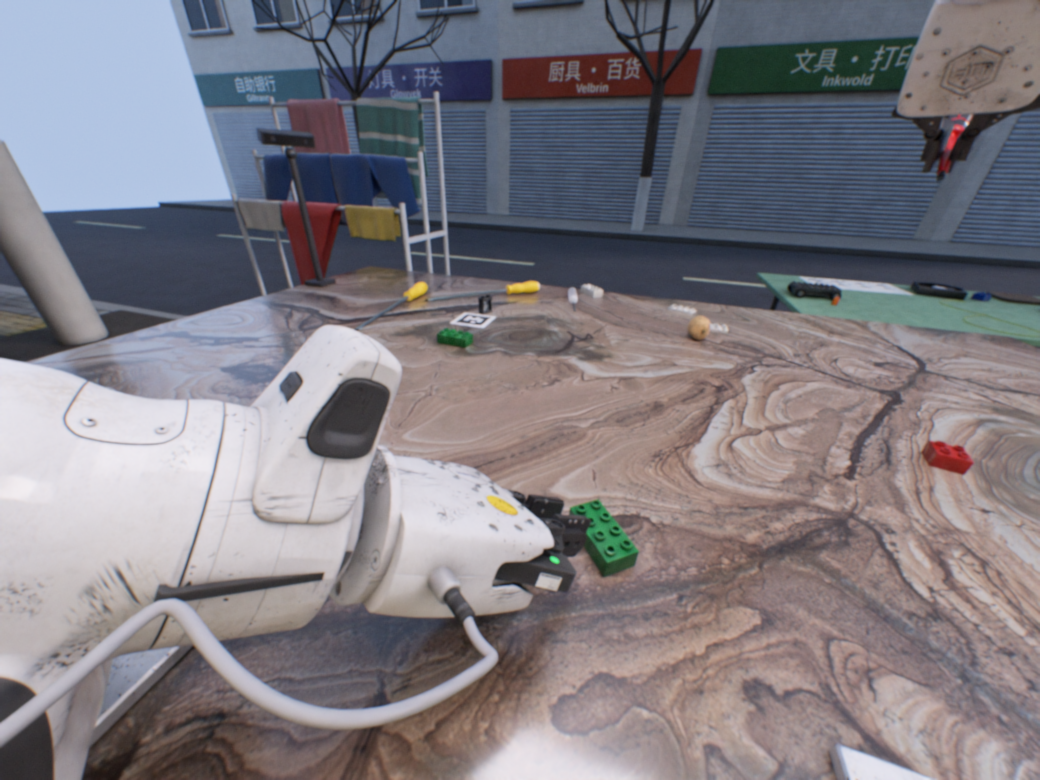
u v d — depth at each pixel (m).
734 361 0.709
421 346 0.728
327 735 0.221
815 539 0.354
